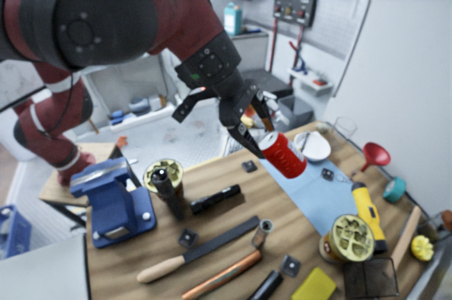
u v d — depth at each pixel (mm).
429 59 283
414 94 349
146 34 123
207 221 420
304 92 1555
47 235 1175
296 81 1595
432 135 332
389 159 424
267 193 468
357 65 477
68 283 312
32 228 1199
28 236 1116
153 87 2065
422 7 243
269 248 373
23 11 81
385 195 423
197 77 252
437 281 213
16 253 910
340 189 463
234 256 364
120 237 378
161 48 212
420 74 317
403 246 310
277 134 345
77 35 103
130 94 1991
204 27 200
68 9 89
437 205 345
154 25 126
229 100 275
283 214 426
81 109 506
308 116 1546
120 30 109
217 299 307
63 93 431
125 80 1853
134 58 142
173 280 332
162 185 288
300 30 1290
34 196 1420
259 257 345
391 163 470
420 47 292
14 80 391
